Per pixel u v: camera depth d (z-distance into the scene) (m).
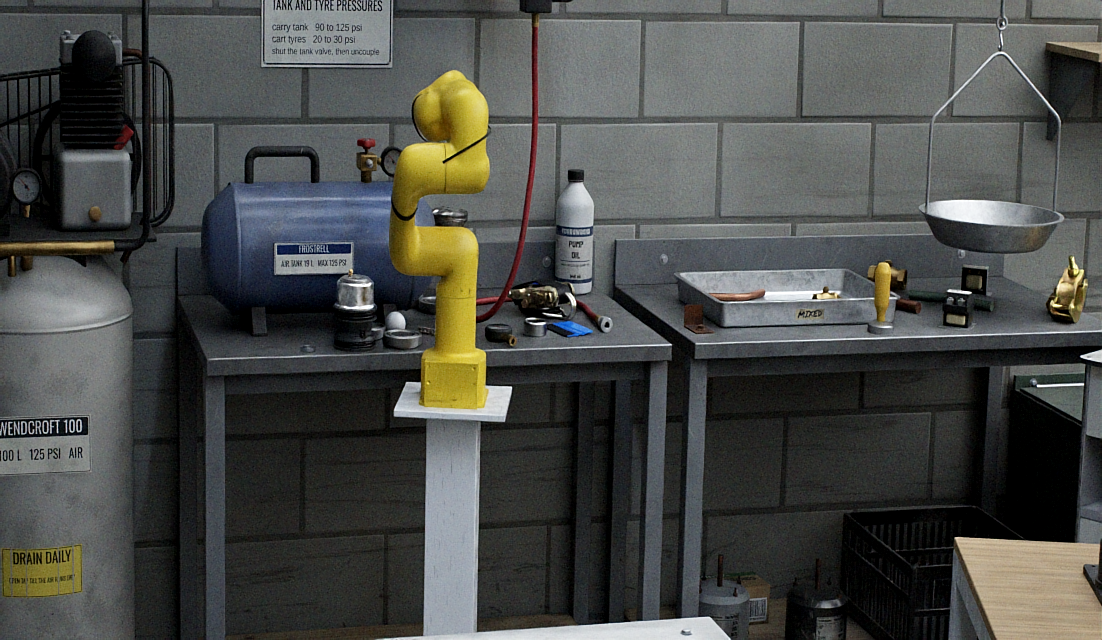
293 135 4.825
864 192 5.225
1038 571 3.333
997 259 5.324
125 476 4.456
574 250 4.919
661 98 5.046
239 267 4.389
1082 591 3.251
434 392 4.169
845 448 5.323
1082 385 5.423
